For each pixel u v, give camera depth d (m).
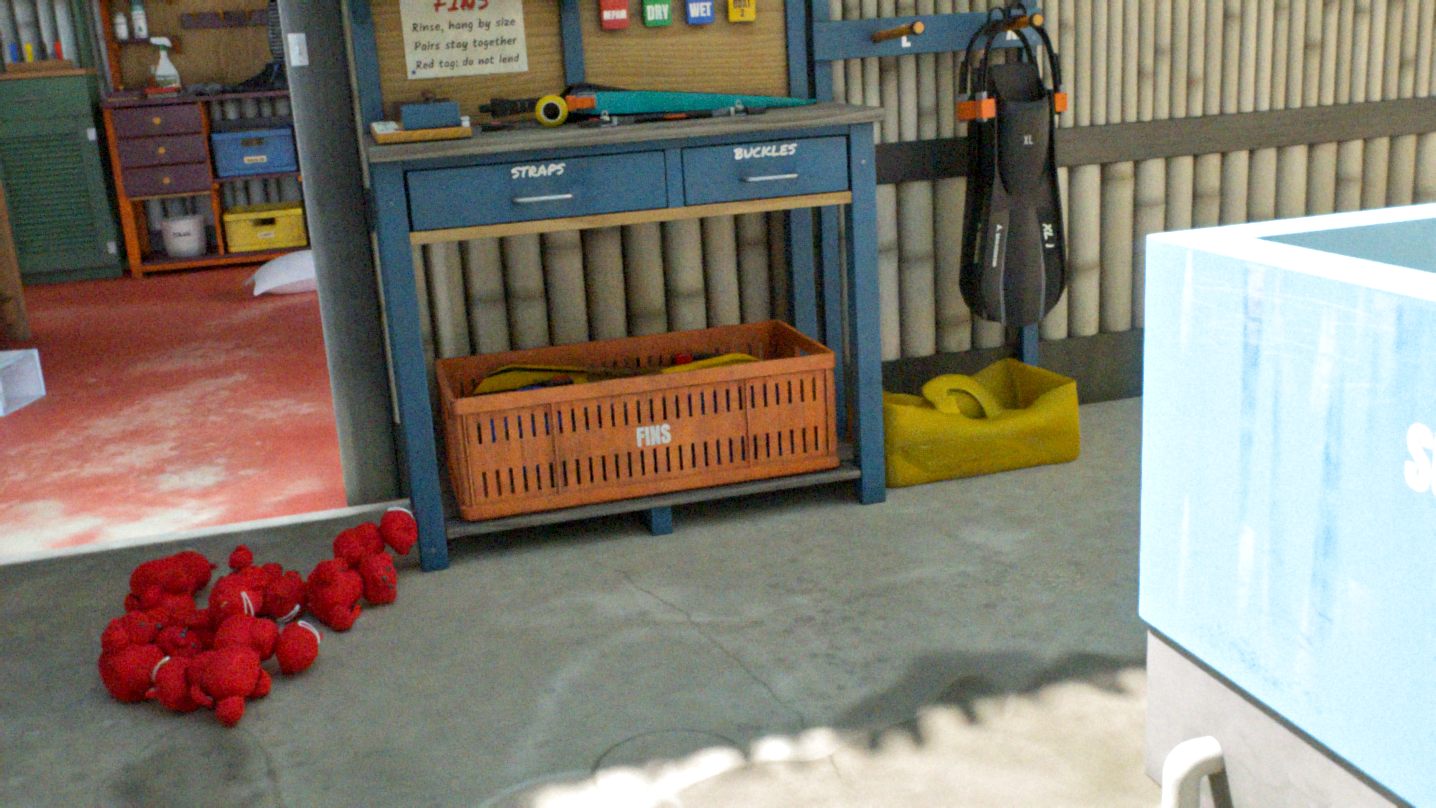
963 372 3.258
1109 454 2.976
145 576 2.380
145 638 2.208
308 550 2.705
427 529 2.532
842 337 3.181
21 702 2.127
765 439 2.694
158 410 3.887
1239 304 1.407
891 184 3.111
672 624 2.258
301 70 2.718
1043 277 3.012
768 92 2.949
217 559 2.687
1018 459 2.972
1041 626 2.164
